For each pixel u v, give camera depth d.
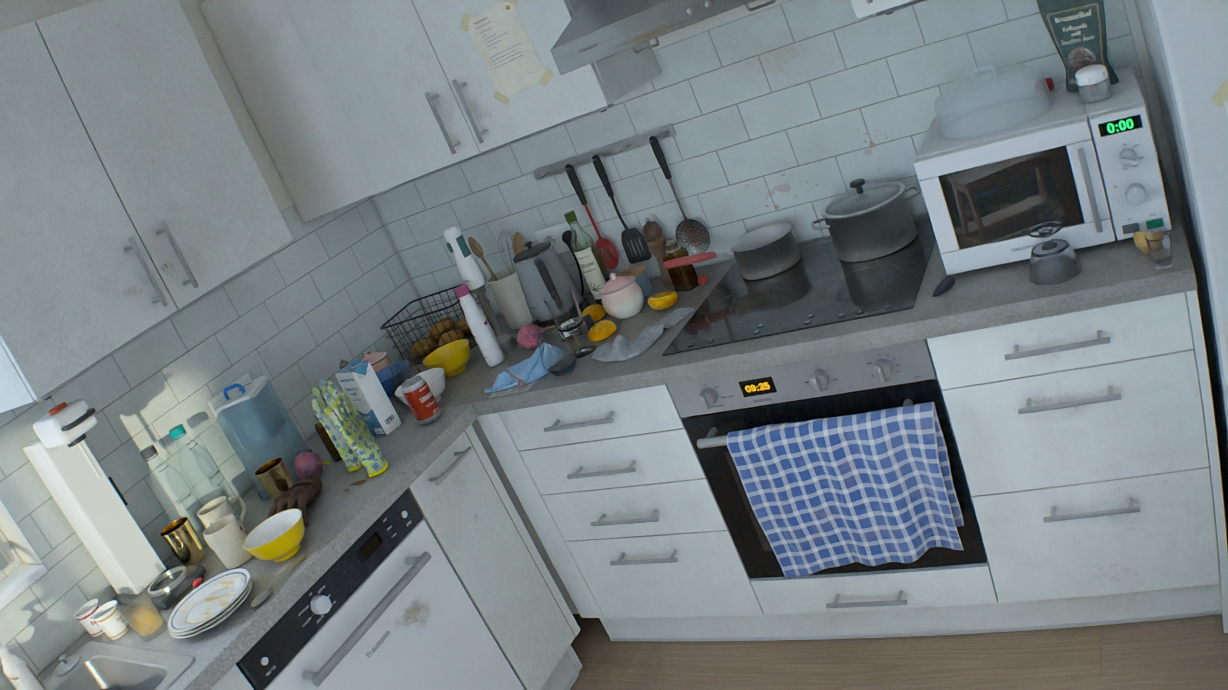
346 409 2.074
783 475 1.994
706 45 2.272
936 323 1.701
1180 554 1.750
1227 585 1.733
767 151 2.343
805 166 2.320
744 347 1.940
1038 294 1.608
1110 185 1.592
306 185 2.638
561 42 1.915
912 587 2.083
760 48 2.219
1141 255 1.571
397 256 3.034
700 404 2.083
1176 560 1.760
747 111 2.313
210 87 2.116
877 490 1.901
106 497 1.923
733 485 2.156
